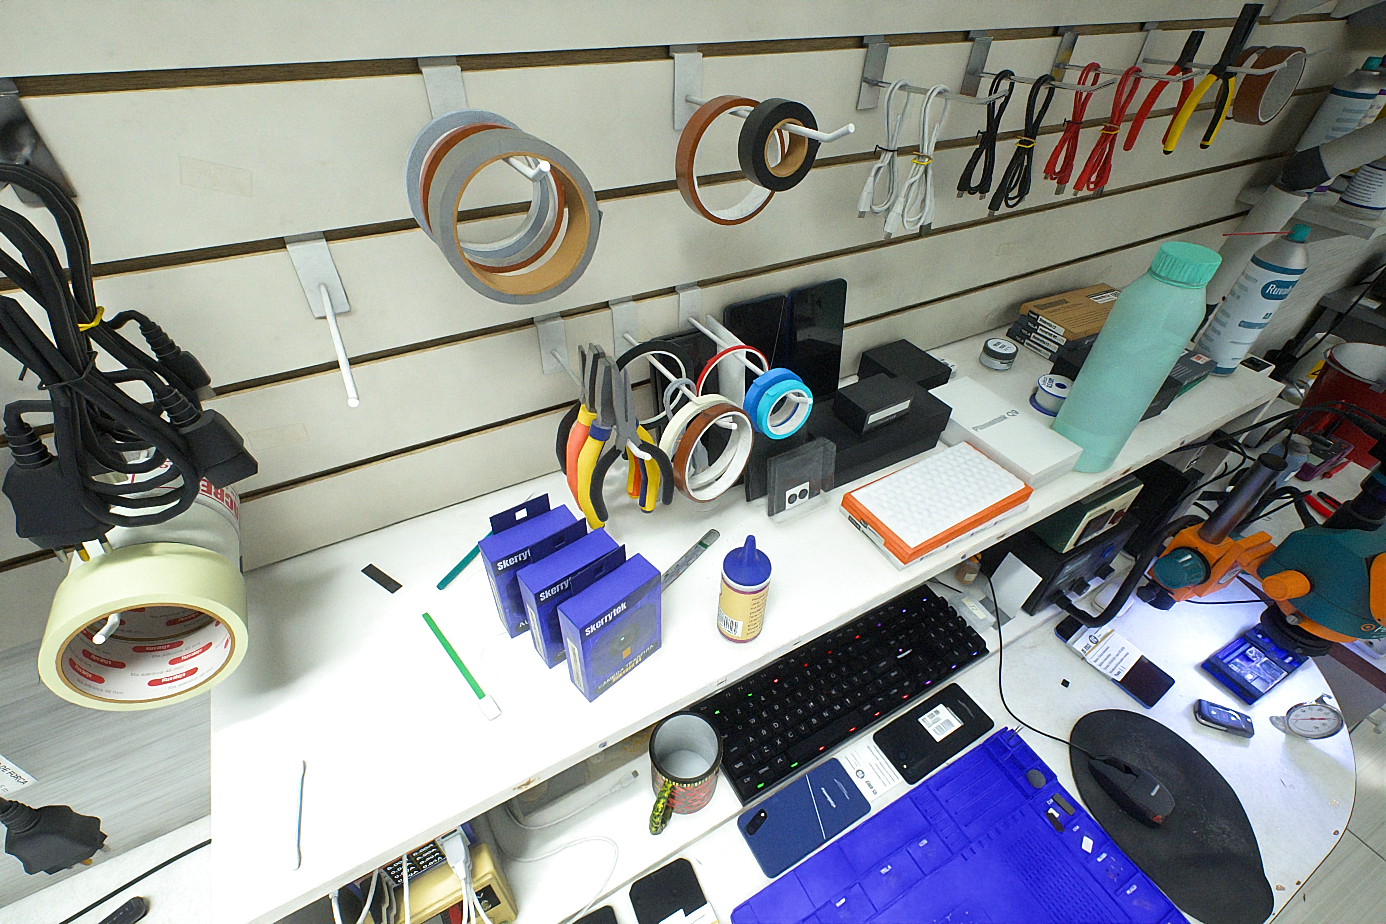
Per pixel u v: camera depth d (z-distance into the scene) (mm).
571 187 377
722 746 722
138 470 350
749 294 677
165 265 421
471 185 475
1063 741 839
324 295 444
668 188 571
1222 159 1011
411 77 418
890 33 577
